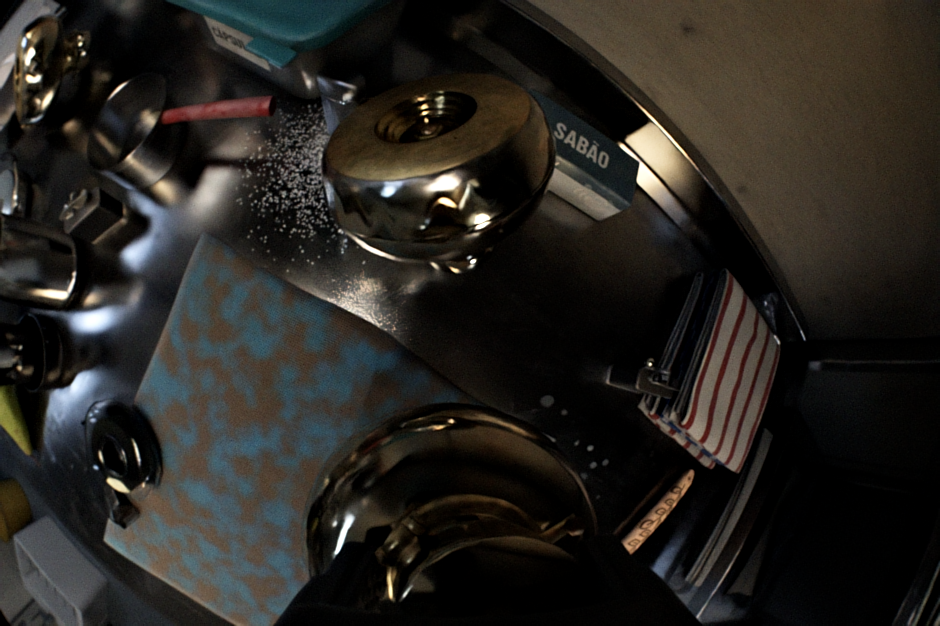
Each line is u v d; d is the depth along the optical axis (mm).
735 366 286
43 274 95
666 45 190
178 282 180
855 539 404
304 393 207
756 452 409
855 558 367
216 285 190
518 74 266
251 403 195
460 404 133
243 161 198
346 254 222
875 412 317
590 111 274
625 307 290
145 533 148
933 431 197
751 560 444
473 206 131
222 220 193
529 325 260
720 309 273
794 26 105
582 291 276
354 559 68
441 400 235
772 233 274
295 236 211
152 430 164
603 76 232
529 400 257
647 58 211
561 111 228
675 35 177
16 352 79
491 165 126
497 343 252
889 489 363
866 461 431
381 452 106
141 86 132
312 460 205
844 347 283
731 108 201
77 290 140
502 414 132
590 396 274
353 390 218
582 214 280
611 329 284
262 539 186
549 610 59
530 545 64
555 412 264
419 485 100
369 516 93
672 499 286
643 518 283
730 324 282
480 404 244
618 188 239
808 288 288
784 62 134
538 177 141
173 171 177
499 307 253
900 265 159
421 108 163
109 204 137
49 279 103
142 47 149
